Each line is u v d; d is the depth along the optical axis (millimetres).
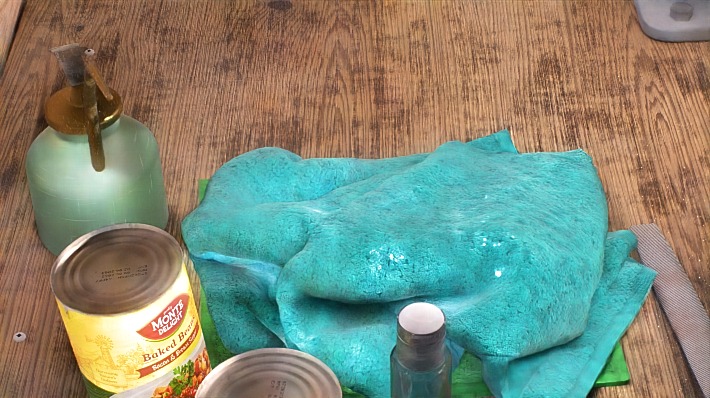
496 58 1138
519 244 859
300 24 1182
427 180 929
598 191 952
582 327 875
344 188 949
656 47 1145
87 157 924
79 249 823
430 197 917
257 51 1153
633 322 909
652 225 975
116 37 1173
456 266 858
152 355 801
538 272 854
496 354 831
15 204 1012
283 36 1169
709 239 968
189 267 958
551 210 912
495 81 1114
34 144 952
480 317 840
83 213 933
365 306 901
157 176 957
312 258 864
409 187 917
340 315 892
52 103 930
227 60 1144
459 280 859
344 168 973
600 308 908
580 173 961
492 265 860
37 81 1128
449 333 848
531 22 1176
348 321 889
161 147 1059
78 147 924
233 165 946
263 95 1106
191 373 830
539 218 895
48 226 952
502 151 1015
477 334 837
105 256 816
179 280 796
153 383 814
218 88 1115
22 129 1080
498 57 1139
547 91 1102
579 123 1070
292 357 755
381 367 851
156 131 1074
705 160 1033
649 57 1134
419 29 1172
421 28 1173
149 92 1113
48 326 918
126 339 789
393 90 1108
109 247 821
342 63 1137
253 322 889
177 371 819
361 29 1174
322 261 863
